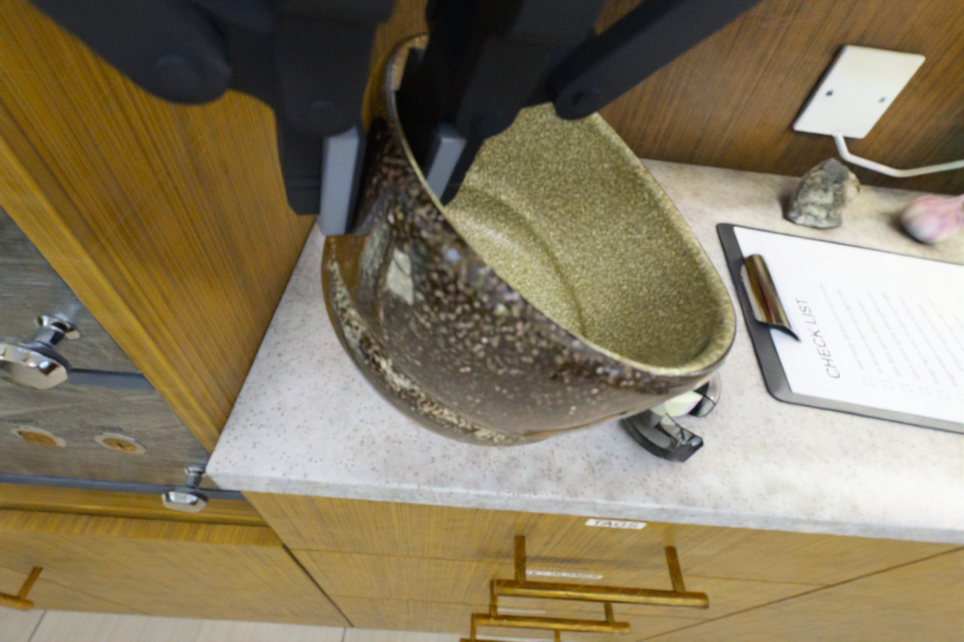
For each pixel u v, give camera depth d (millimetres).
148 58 55
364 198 99
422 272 90
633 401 99
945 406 357
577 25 61
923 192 586
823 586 465
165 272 220
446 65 80
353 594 604
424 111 88
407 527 364
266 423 294
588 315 182
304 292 369
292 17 55
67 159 161
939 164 557
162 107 207
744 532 341
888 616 576
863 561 388
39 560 516
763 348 378
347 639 962
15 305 225
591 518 330
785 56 473
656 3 71
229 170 269
